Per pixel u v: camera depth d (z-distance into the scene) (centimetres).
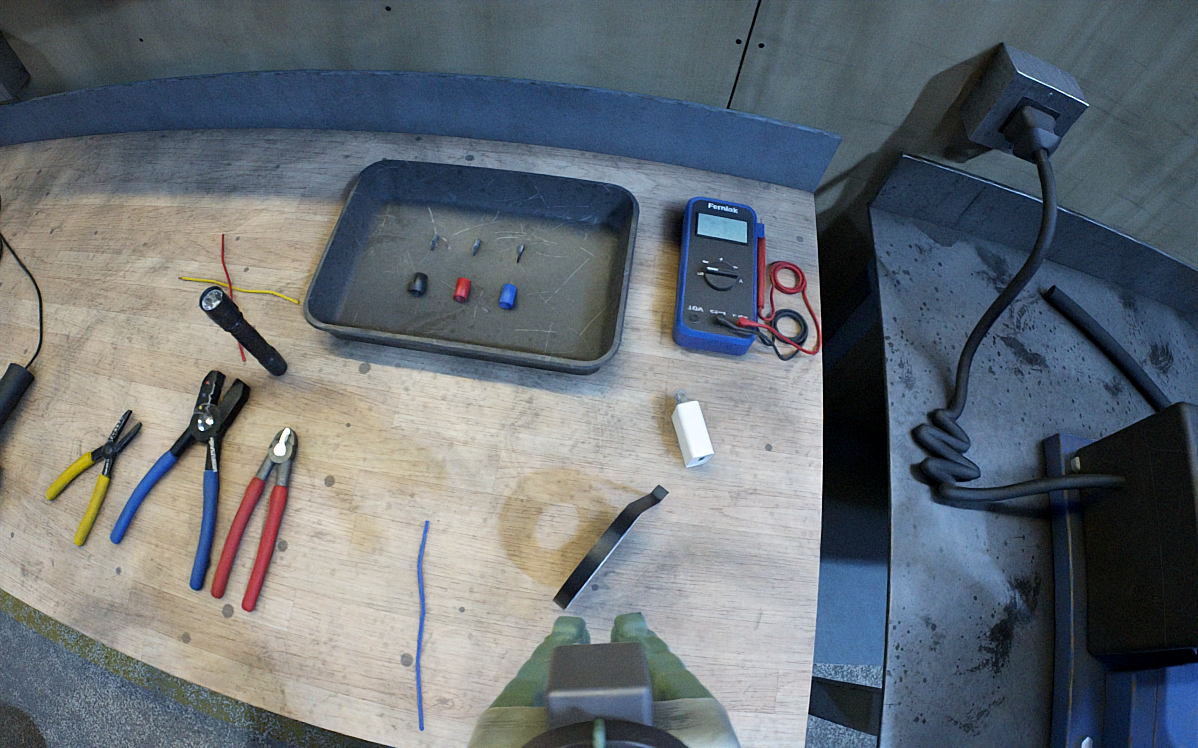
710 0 50.6
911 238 68.6
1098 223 60.9
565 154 69.3
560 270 62.4
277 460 51.5
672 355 59.7
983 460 57.6
